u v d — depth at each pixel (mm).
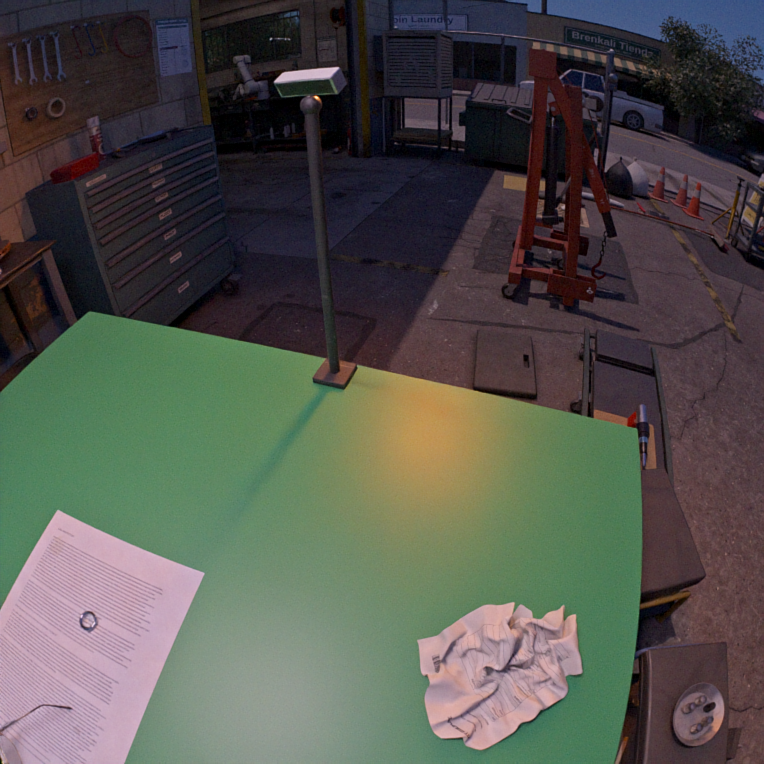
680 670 629
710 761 436
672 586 791
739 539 1190
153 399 746
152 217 1785
